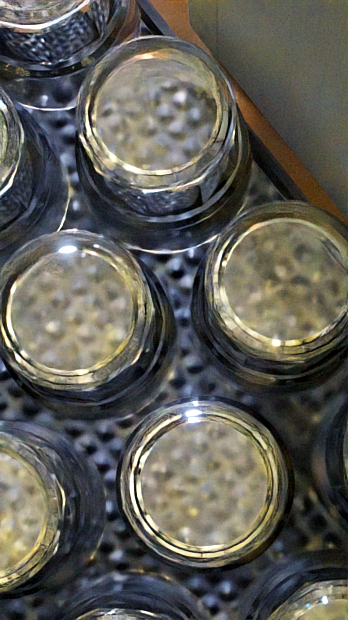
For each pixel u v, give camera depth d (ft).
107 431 1.882
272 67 1.669
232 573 1.855
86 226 1.915
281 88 1.702
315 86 1.553
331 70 1.451
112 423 1.883
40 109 1.937
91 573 1.860
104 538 1.865
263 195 1.913
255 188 1.914
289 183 1.911
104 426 1.883
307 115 1.678
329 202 1.932
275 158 1.924
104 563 1.861
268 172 1.922
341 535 1.856
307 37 1.446
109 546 1.864
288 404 1.878
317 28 1.392
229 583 1.853
